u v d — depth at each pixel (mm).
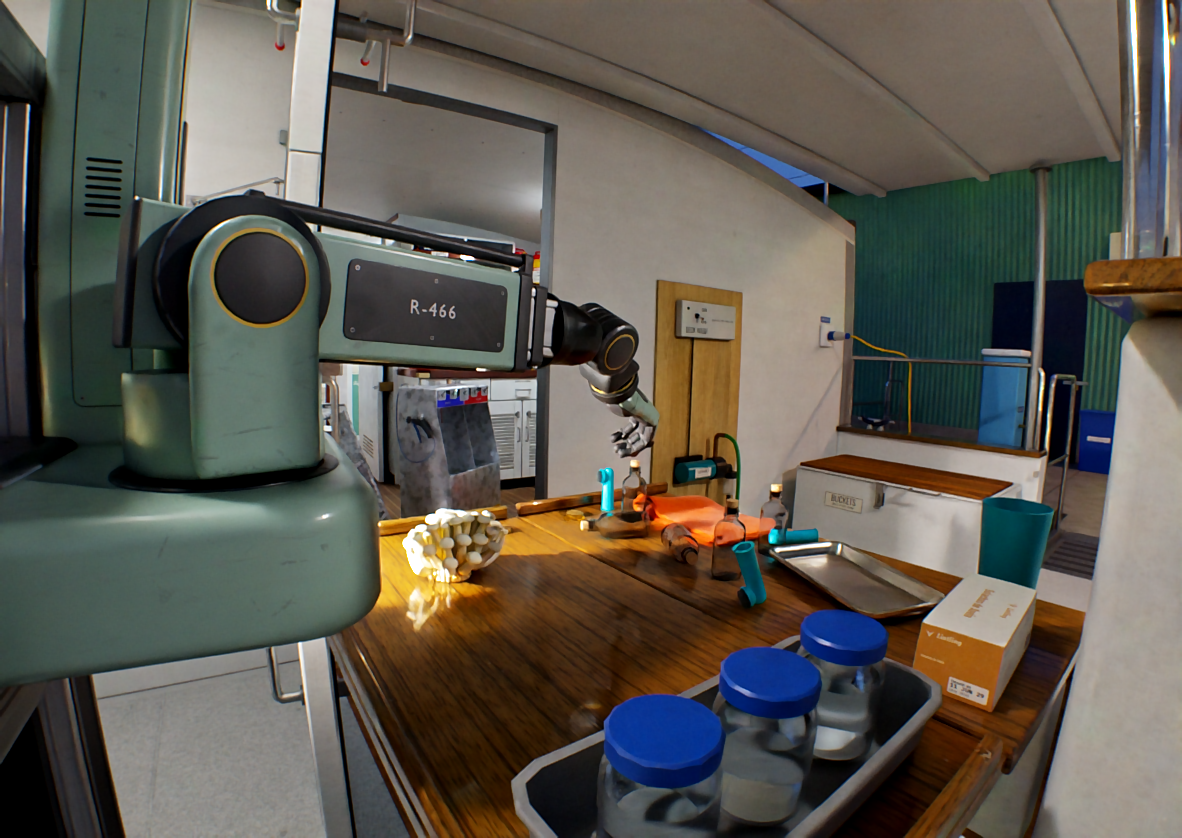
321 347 382
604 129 2171
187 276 293
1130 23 274
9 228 381
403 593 611
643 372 2399
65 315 400
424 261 440
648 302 2382
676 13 1558
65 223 393
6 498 260
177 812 991
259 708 1381
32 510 244
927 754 343
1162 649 283
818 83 1933
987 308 6210
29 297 397
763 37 1656
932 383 6845
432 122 2312
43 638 225
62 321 399
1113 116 1838
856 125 2275
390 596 600
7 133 372
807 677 297
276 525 287
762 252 2806
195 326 283
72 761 421
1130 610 299
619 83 2059
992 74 1692
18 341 392
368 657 469
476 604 596
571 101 2069
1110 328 5126
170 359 395
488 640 517
